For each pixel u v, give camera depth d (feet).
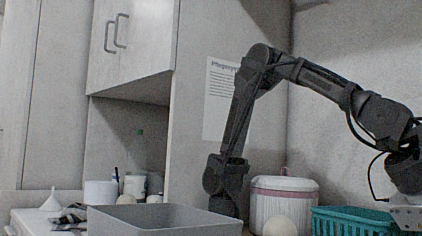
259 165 3.300
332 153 3.080
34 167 4.259
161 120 5.083
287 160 3.478
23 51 4.779
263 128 3.349
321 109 3.219
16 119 4.650
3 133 5.612
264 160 3.338
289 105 3.530
